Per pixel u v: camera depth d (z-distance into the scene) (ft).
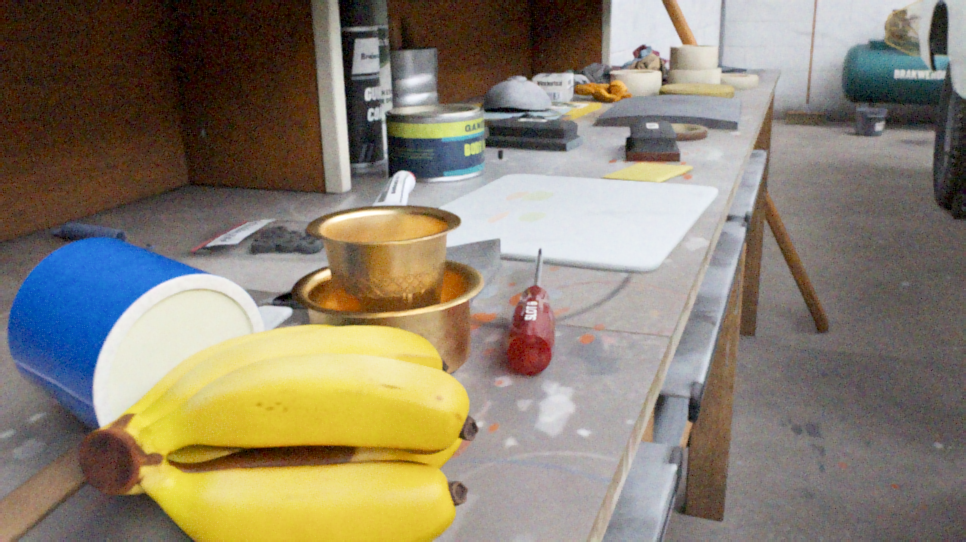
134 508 1.133
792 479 5.915
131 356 1.143
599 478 1.179
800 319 8.841
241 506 0.957
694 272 2.051
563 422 1.339
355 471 0.981
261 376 0.988
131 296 1.137
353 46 3.323
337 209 2.780
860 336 8.357
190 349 1.219
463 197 2.814
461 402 0.991
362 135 3.435
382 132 3.521
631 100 5.085
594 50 6.894
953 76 11.437
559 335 1.687
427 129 3.089
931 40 14.169
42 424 1.371
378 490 0.951
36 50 2.521
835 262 10.692
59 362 1.161
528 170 3.337
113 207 2.876
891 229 12.126
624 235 2.314
